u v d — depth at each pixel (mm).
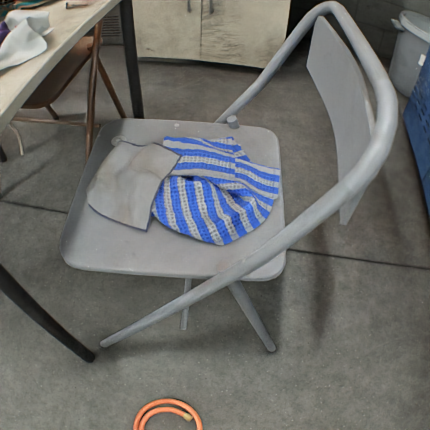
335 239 1136
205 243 593
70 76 882
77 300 997
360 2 1648
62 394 830
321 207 369
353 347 928
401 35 1470
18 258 1066
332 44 486
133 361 903
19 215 1163
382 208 1214
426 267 1074
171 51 1594
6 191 1225
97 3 540
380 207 1217
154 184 605
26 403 800
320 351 925
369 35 1816
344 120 462
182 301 597
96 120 1447
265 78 660
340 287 1039
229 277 509
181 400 846
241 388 868
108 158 675
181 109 1487
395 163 1351
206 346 936
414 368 875
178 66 1691
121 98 1534
